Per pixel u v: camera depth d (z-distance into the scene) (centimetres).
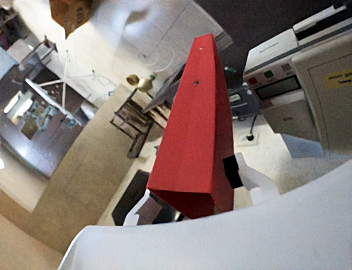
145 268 5.3
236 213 5.5
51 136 338.3
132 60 168.8
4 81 275.1
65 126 359.4
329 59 11.4
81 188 182.6
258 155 60.4
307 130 25.3
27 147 301.7
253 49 28.9
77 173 183.2
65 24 100.7
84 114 341.7
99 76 244.7
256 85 25.7
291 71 18.7
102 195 194.6
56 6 102.7
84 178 186.7
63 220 162.4
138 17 111.0
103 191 196.2
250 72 24.6
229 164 9.0
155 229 7.1
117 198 179.0
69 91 372.4
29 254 102.0
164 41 123.6
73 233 165.0
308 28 15.4
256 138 66.1
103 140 206.1
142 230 7.4
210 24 89.9
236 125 86.5
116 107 220.6
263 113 27.7
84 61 222.9
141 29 122.3
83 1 97.3
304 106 19.9
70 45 197.2
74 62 242.8
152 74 169.8
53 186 164.6
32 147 308.9
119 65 189.8
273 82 22.8
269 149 56.9
